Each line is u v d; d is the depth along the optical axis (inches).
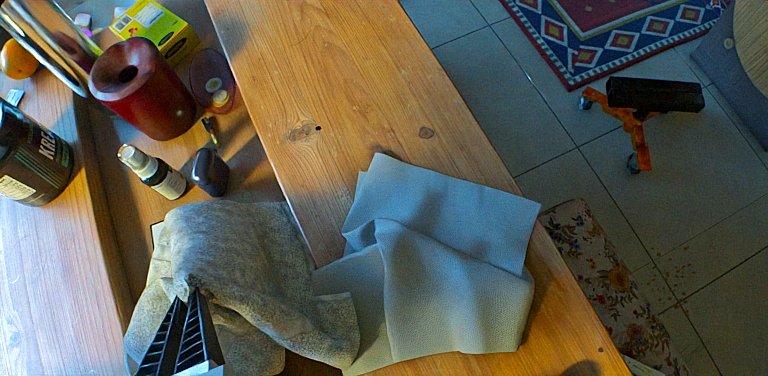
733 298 47.84
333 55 19.93
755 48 43.98
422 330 16.14
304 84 19.57
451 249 15.82
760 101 49.81
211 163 18.05
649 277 49.12
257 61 20.11
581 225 33.21
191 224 15.73
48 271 17.77
